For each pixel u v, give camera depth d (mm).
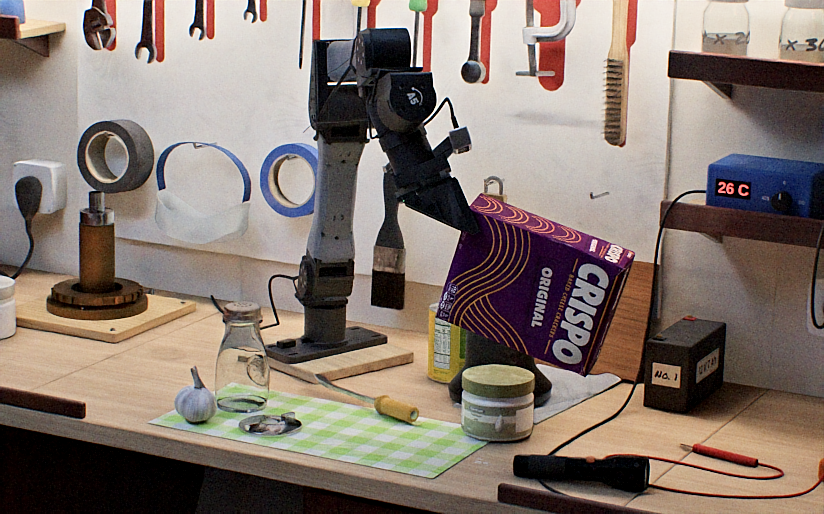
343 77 2796
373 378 3042
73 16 3462
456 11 3135
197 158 3390
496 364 2844
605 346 3069
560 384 3023
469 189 3182
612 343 3065
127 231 3480
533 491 2542
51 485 3117
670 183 3051
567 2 3017
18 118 3553
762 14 2941
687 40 2997
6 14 3418
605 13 3030
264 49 3296
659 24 2997
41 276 3554
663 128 3024
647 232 3066
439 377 3030
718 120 3000
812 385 3013
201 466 3487
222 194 3382
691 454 2755
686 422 2884
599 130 3069
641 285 3058
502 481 2636
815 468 2714
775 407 2959
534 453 2742
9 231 3607
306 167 3303
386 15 3188
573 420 2879
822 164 2913
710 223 2885
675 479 2660
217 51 3335
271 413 2870
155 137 3419
